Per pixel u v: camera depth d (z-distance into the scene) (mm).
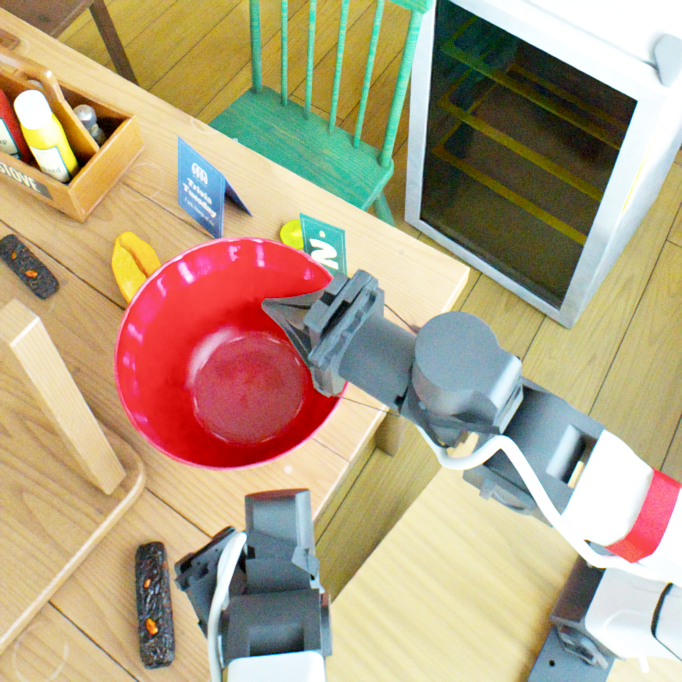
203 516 934
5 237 1181
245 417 1012
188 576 681
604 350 1827
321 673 520
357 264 1169
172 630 841
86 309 1119
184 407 1010
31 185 1215
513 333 1861
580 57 1318
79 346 1081
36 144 1141
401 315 1114
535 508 556
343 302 615
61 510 910
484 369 529
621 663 792
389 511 1596
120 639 842
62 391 721
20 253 1153
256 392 1035
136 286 1095
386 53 2471
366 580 853
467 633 816
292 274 1045
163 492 952
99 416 1015
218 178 1121
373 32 1485
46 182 1171
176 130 1337
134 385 940
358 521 1583
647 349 1825
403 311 1118
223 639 553
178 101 2347
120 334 940
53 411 723
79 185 1174
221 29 2545
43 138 1133
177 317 1040
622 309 1896
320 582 1505
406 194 1969
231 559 594
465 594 842
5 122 1198
